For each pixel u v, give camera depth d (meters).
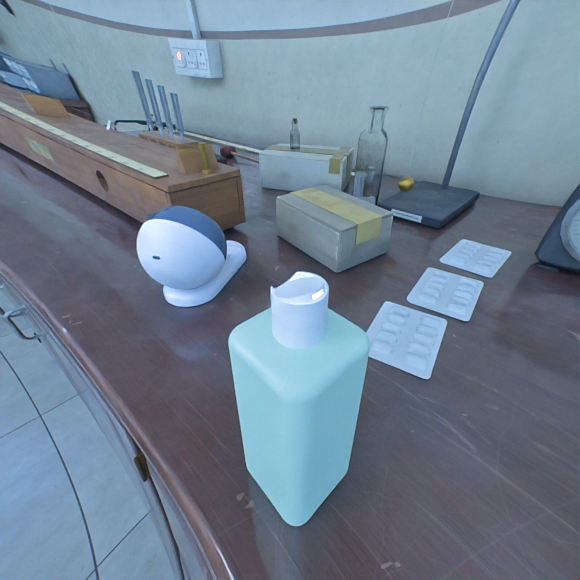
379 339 0.342
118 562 0.930
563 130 0.629
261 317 0.173
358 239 0.443
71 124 0.781
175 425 0.263
